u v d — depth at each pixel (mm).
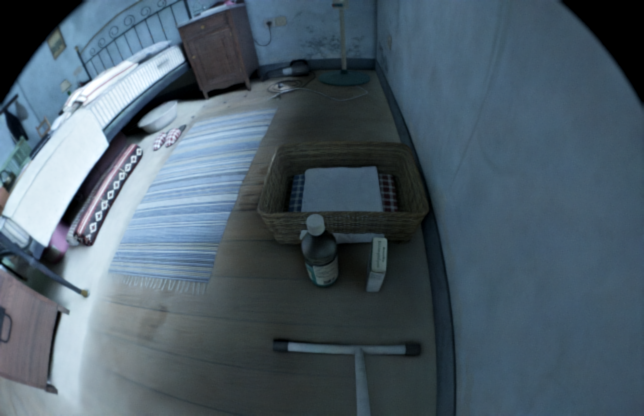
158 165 1087
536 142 199
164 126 1316
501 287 321
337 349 586
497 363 306
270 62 1442
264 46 1298
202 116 1304
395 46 791
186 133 1215
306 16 1063
